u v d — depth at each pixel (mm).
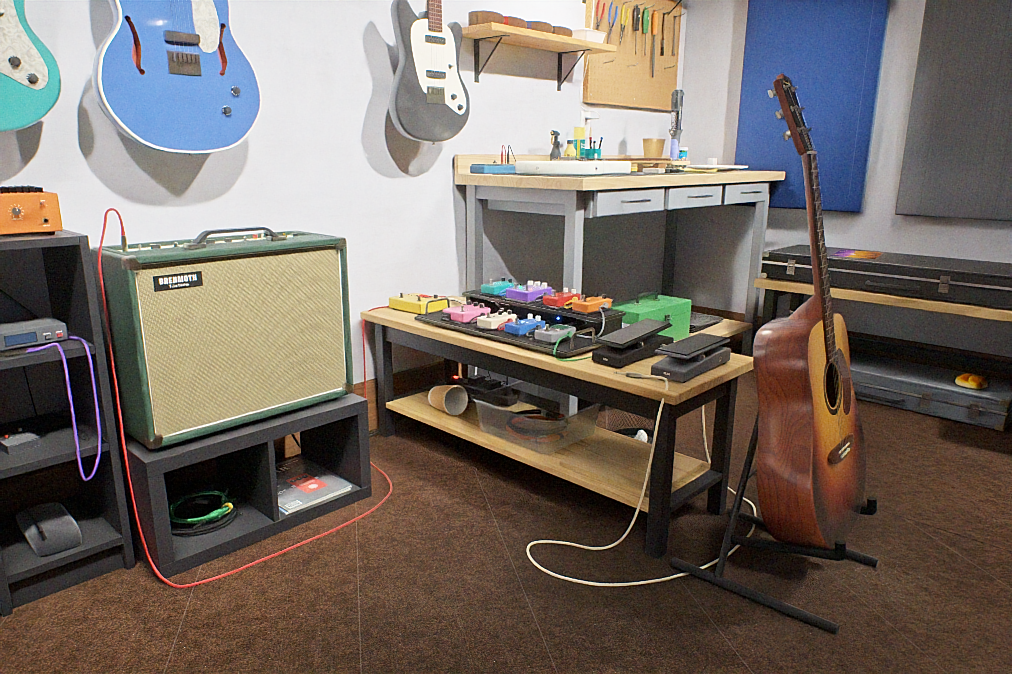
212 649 1434
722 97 3507
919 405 2759
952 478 2215
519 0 2725
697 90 3590
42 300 1757
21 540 1661
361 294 2443
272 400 1835
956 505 2044
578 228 2333
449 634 1483
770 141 3330
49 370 1796
